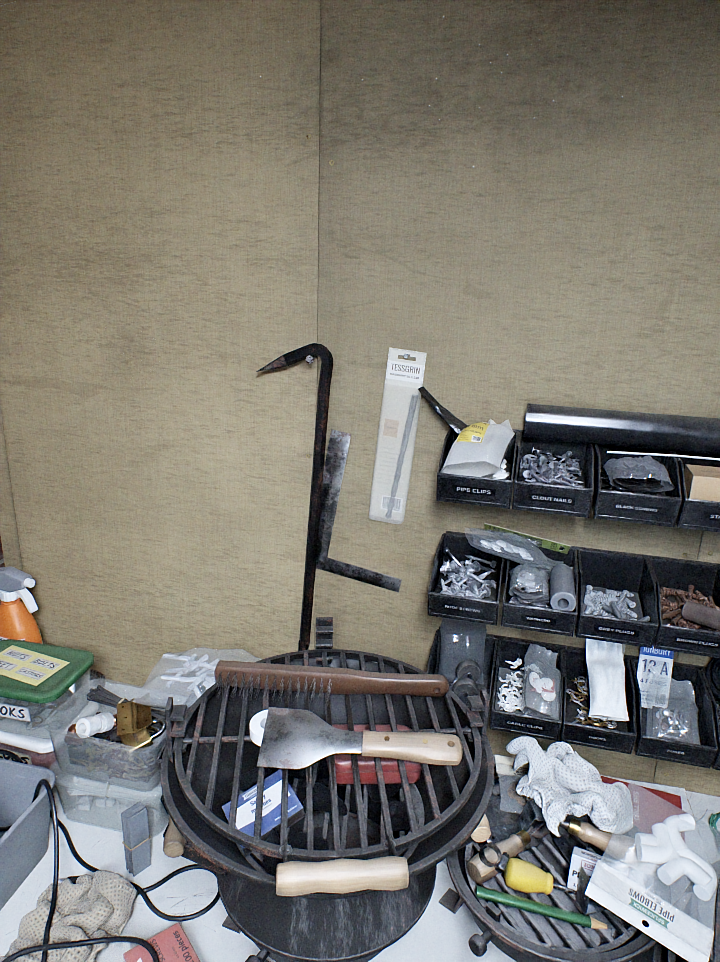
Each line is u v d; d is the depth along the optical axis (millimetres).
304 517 1182
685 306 947
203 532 1239
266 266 1068
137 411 1198
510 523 1098
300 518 1185
